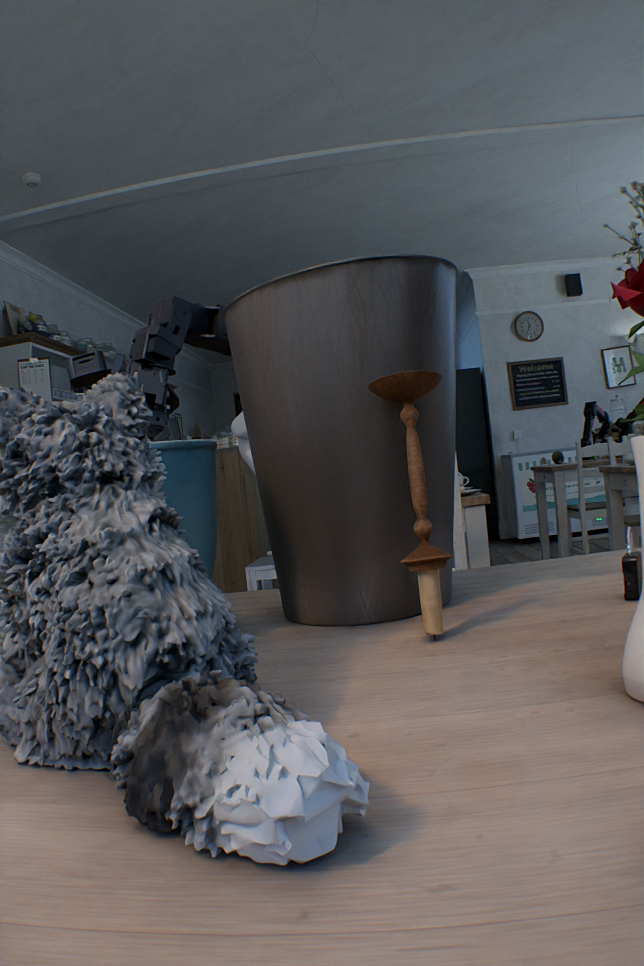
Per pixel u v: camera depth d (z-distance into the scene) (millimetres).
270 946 177
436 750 304
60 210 4267
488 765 280
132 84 3025
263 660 507
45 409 398
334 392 568
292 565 616
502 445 7107
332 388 568
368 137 3889
